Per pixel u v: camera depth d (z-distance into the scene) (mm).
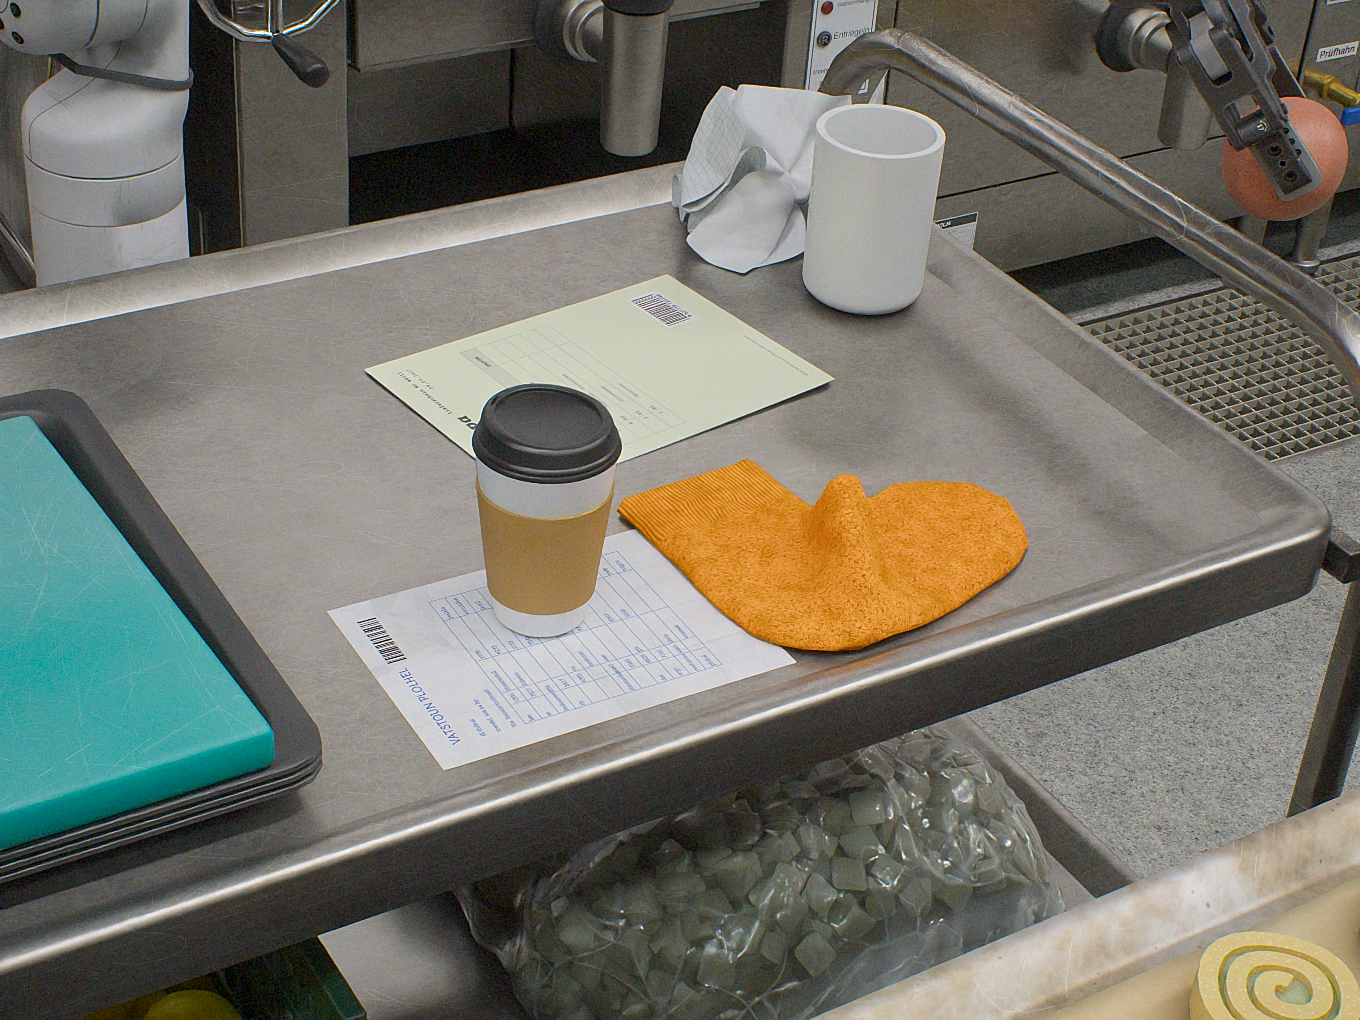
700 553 1134
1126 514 1203
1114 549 1175
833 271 1343
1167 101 2754
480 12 2343
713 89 2707
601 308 1346
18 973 878
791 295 1376
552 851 998
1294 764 2395
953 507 1180
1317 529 1181
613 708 1043
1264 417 2976
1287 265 1216
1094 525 1192
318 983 1116
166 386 1246
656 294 1364
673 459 1218
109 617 1001
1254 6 1147
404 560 1127
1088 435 1265
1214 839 2290
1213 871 933
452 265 1379
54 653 976
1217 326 3169
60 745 922
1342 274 3331
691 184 1412
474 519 1160
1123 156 2927
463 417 1237
